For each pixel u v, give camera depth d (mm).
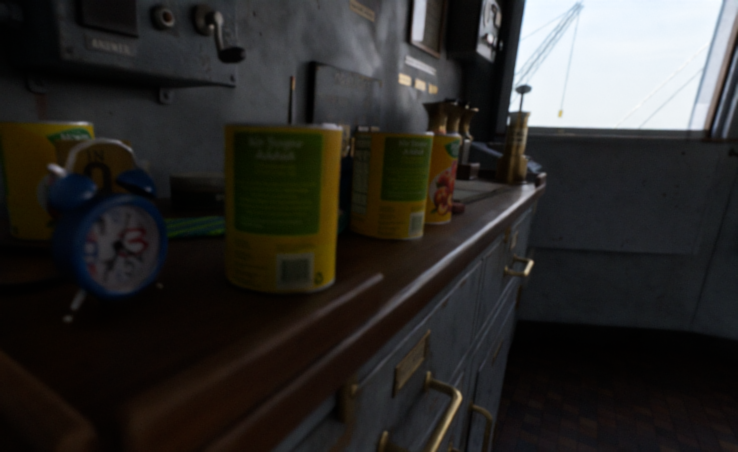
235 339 195
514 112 935
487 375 794
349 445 272
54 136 338
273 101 784
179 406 115
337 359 192
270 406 153
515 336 2075
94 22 372
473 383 686
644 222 1833
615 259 1961
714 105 1738
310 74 859
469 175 988
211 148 677
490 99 1838
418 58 1333
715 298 1945
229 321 214
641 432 1453
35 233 350
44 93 461
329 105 917
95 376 162
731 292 1915
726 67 1699
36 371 164
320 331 176
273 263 244
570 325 2036
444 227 457
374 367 292
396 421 352
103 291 205
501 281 760
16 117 442
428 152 385
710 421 1528
